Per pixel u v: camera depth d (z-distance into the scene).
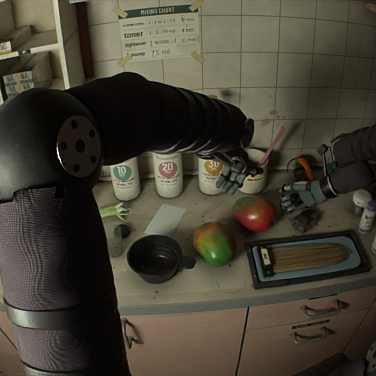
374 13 0.893
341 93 1.059
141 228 1.015
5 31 0.800
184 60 0.976
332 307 0.929
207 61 0.982
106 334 0.251
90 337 0.239
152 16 0.891
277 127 1.124
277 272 0.862
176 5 0.878
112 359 0.251
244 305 0.840
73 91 0.274
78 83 0.907
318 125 1.127
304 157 1.199
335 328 1.015
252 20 0.914
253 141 1.149
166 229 1.008
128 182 1.068
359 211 1.005
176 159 1.041
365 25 0.919
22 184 0.221
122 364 0.262
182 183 1.119
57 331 0.226
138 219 1.043
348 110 1.097
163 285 0.860
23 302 0.224
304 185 0.954
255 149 1.128
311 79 1.028
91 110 0.273
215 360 1.059
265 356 1.076
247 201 0.964
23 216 0.221
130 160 1.033
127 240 0.979
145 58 0.963
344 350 1.145
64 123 0.229
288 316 0.928
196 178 1.185
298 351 1.083
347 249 0.905
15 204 0.220
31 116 0.220
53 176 0.226
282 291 0.831
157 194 1.128
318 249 0.911
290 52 0.975
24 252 0.222
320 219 1.016
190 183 1.165
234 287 0.849
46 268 0.225
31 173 0.219
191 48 0.955
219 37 0.941
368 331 1.074
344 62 0.995
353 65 1.001
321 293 0.845
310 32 0.937
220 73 1.006
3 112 0.223
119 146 0.292
